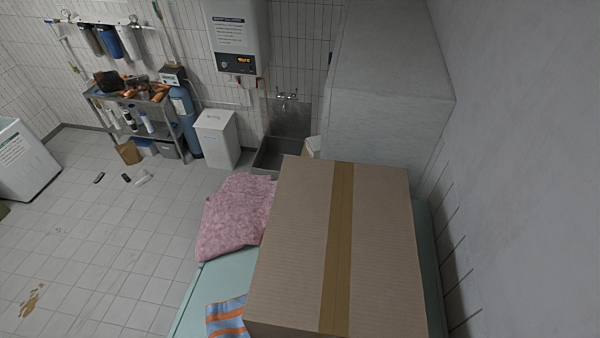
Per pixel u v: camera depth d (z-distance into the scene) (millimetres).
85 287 2426
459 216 596
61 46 2814
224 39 2167
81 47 2896
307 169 648
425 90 721
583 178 311
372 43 901
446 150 721
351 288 470
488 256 470
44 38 2902
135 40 2654
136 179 3235
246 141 3425
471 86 624
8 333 2193
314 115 2965
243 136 3374
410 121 756
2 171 2701
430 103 708
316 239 530
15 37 2959
